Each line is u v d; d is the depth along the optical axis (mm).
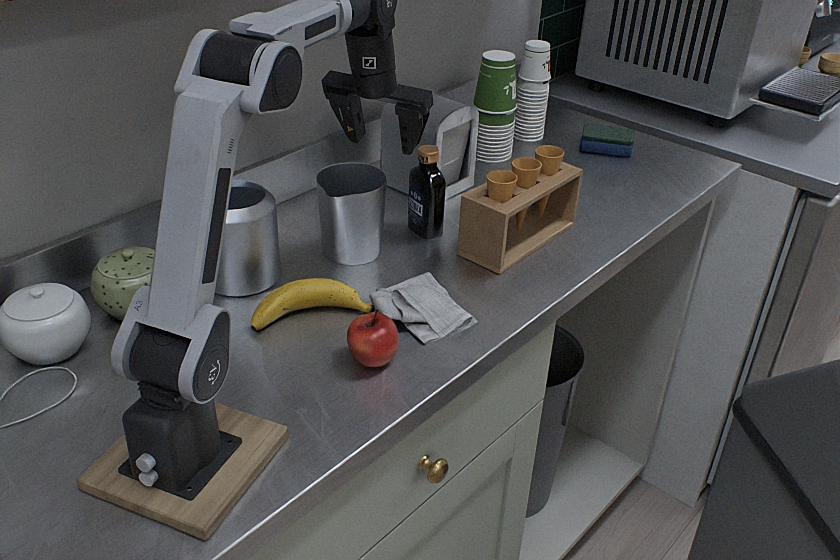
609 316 1855
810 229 1561
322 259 1205
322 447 889
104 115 1061
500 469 1265
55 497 821
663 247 1689
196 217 739
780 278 1642
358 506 956
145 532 789
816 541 1201
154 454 786
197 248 744
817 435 1182
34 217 1043
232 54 756
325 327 1068
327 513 909
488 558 1378
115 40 1033
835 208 1539
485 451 1175
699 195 1417
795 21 1682
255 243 1078
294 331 1058
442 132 1286
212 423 822
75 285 1108
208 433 819
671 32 1627
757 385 1334
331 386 972
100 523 796
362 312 1098
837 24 2100
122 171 1113
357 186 1223
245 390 961
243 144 1255
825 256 1655
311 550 914
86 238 1093
